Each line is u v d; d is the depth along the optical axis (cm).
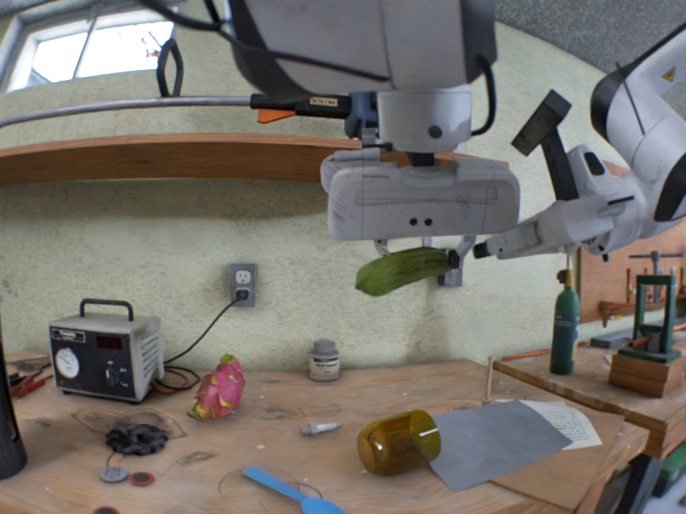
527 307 100.3
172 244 79.3
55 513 18.4
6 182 62.3
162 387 62.4
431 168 33.1
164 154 59.5
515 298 99.3
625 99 26.1
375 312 89.5
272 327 83.8
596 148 112.6
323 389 70.3
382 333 89.7
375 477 36.5
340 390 69.9
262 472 35.4
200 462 37.0
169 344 78.0
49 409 40.0
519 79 104.7
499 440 40.9
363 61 18.3
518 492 29.3
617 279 109.6
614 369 60.9
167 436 41.0
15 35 69.8
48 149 47.6
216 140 55.2
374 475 37.0
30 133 69.4
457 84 19.5
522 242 30.0
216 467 36.4
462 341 94.7
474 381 72.6
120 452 34.7
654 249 118.3
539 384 74.7
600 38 95.9
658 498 82.4
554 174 34.2
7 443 21.3
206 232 81.3
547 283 102.6
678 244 126.1
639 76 25.1
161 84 60.4
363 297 88.9
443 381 74.3
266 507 29.4
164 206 79.1
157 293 78.0
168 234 79.1
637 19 75.1
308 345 85.5
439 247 94.0
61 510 19.3
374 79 19.3
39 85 69.6
